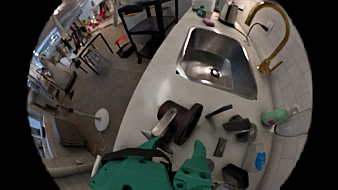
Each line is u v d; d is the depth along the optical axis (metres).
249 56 0.316
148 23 0.962
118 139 0.209
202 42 0.501
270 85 0.240
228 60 0.516
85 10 3.484
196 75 0.476
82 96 1.352
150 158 0.073
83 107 1.244
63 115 1.150
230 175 0.111
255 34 0.319
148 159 0.068
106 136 1.035
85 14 4.114
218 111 0.146
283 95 0.145
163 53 0.322
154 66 0.298
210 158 0.178
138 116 0.234
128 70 1.471
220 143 0.186
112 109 1.201
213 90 0.251
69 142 0.576
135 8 0.532
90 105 1.251
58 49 1.037
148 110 0.239
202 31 0.427
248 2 0.223
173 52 0.321
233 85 0.433
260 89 0.240
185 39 0.355
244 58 0.337
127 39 1.962
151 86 0.267
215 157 0.177
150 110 0.239
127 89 1.317
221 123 0.212
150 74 0.285
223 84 0.446
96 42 2.361
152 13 1.280
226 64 0.504
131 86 1.333
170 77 0.276
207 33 0.426
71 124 0.942
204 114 0.226
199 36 0.467
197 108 0.144
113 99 1.266
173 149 0.197
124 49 1.555
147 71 0.291
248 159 0.138
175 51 0.323
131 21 1.192
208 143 0.195
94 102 1.270
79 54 0.859
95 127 1.088
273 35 0.147
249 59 0.305
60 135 0.449
